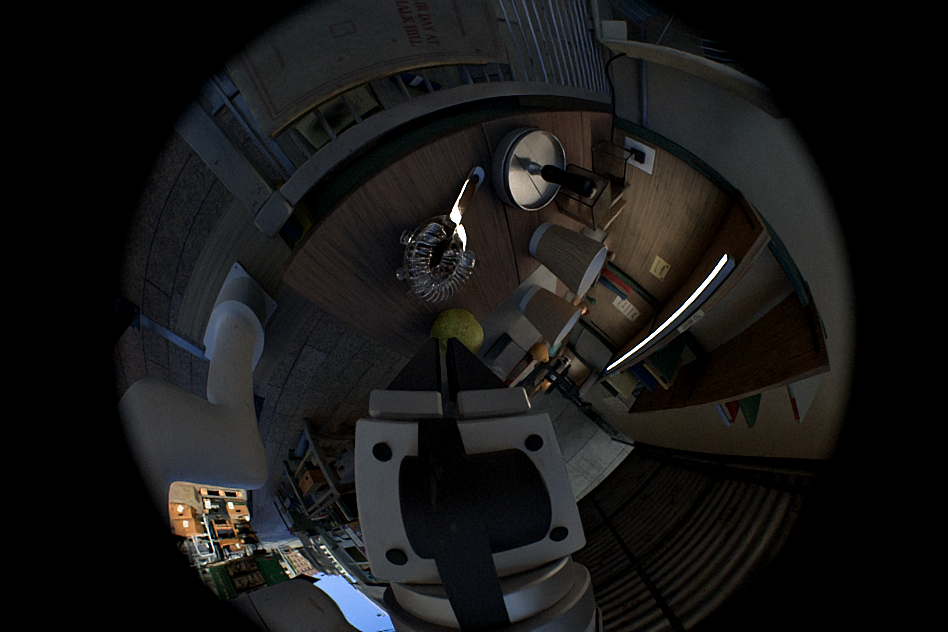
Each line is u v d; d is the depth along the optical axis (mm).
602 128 194
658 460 1280
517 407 80
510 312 452
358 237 139
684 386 495
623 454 2946
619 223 489
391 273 191
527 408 81
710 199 130
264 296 173
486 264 290
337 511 762
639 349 528
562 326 387
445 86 257
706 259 235
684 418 776
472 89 78
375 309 204
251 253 118
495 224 246
